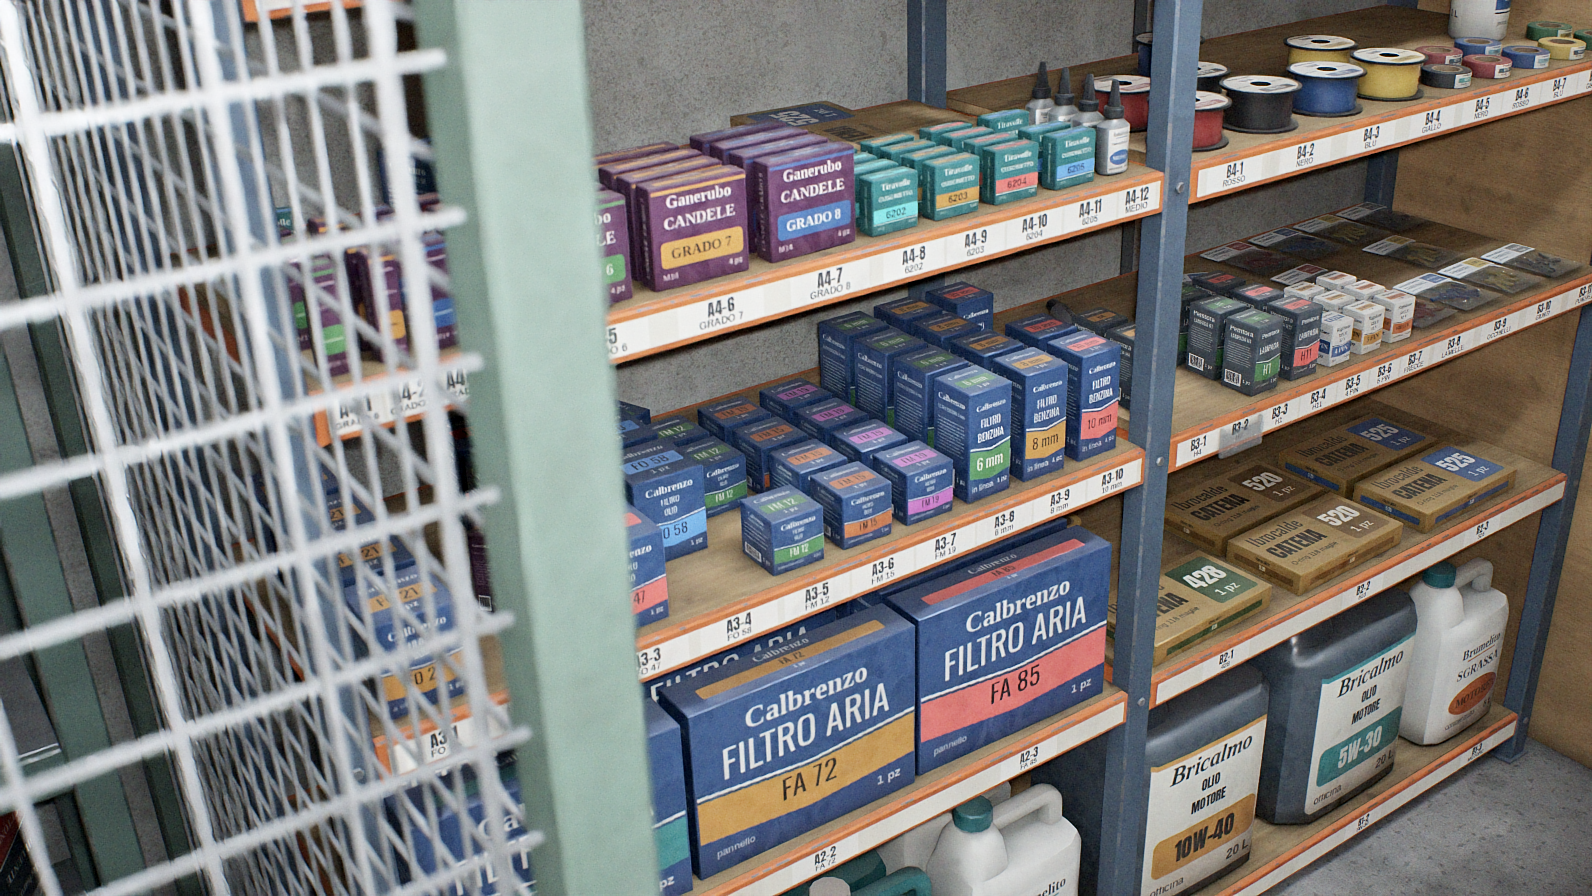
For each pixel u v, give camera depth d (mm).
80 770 493
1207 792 2229
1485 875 2472
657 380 2021
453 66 476
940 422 1733
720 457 1716
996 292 2313
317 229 1318
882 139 1635
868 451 1723
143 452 470
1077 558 1872
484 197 486
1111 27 2261
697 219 1402
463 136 484
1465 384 2700
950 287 1971
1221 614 2093
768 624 1587
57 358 1541
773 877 1723
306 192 707
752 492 1775
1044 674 1915
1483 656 2582
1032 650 1886
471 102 473
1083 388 1776
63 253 434
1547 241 2498
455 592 548
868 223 1524
